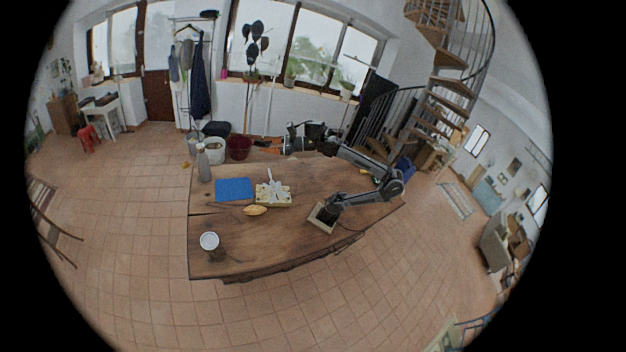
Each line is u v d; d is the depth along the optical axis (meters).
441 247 1.278
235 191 0.726
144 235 0.869
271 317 0.691
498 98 1.328
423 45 1.734
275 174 0.898
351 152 0.491
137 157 1.518
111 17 0.799
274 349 0.468
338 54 2.217
